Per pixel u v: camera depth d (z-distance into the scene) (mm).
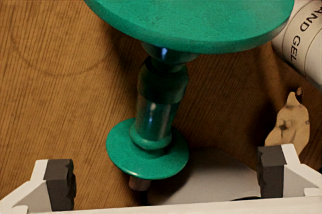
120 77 367
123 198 417
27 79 345
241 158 438
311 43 351
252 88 408
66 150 379
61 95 358
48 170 252
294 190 242
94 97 367
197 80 389
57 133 371
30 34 332
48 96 356
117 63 361
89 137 381
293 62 371
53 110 362
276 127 417
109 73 363
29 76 345
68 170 251
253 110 419
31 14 327
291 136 427
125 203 420
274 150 252
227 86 400
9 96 347
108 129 383
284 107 413
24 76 344
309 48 352
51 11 330
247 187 371
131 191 416
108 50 354
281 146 255
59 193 249
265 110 423
